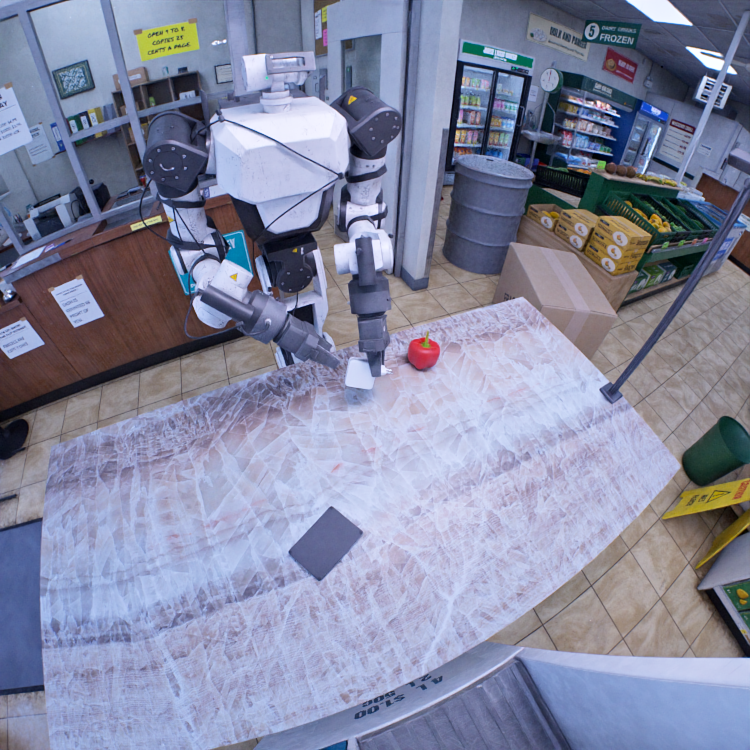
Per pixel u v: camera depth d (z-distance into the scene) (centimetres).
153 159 44.6
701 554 111.0
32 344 138.1
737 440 124.2
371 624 48.7
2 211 100.6
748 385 188.3
